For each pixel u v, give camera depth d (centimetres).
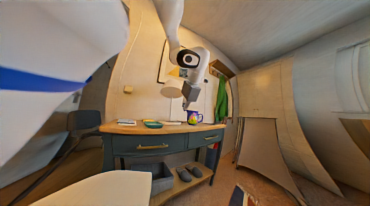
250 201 58.7
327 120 110.7
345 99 112.2
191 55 29.6
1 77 5.4
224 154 143.8
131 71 68.2
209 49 134.0
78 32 5.2
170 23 22.5
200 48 30.9
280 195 69.8
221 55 157.5
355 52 116.1
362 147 101.5
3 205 68.0
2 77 5.4
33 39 5.2
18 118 6.6
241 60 170.1
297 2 89.6
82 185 16.1
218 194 58.8
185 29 106.7
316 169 91.4
